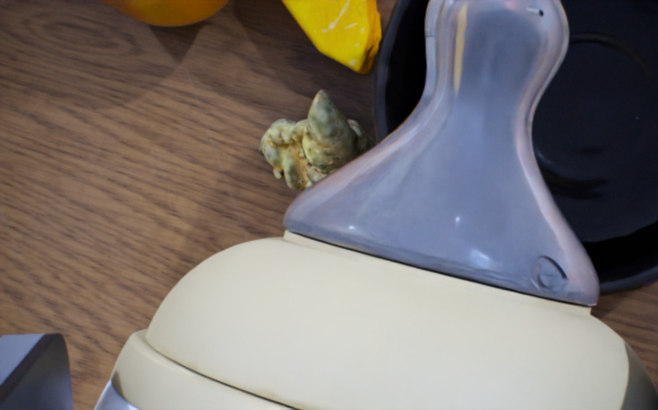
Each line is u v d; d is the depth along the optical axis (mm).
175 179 480
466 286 154
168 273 483
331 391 142
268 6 469
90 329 489
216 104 475
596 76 442
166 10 444
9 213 491
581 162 444
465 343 145
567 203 445
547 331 152
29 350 151
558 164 445
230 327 150
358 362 142
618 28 438
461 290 153
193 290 160
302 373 143
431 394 141
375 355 143
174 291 166
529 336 149
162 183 481
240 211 477
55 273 490
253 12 470
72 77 483
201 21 452
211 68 474
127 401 155
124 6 450
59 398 158
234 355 147
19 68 486
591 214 443
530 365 146
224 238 478
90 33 481
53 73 484
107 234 486
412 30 389
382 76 383
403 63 391
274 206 474
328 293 149
